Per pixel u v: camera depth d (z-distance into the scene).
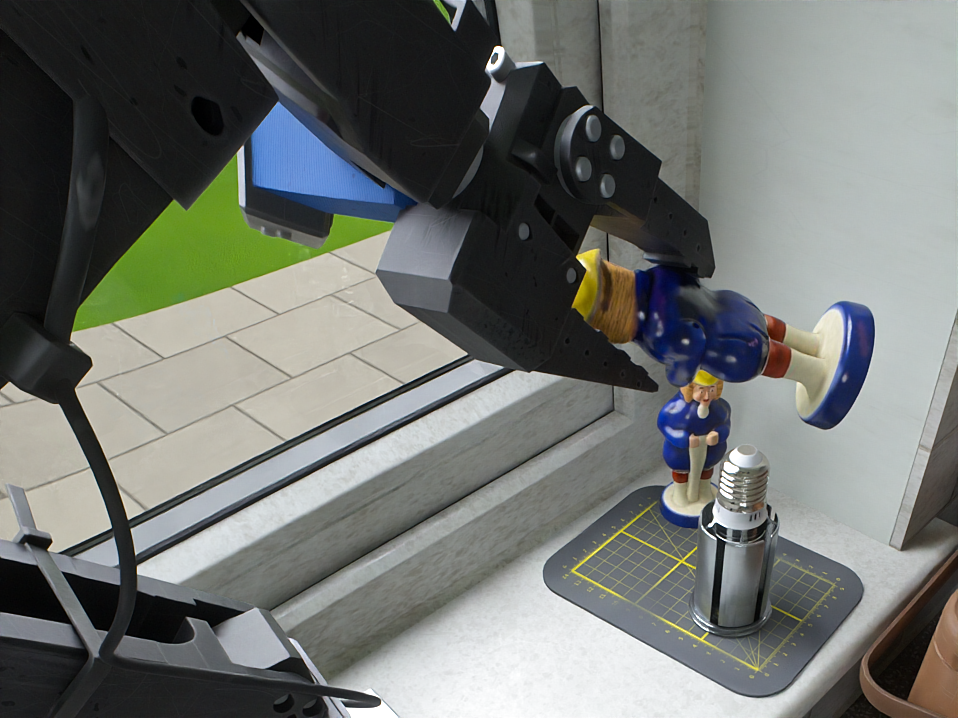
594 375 0.256
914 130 0.372
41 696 0.192
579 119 0.202
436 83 0.167
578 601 0.487
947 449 0.493
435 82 0.167
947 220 0.386
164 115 0.145
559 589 0.494
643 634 0.471
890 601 0.498
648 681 0.451
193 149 0.149
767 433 0.543
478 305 0.206
